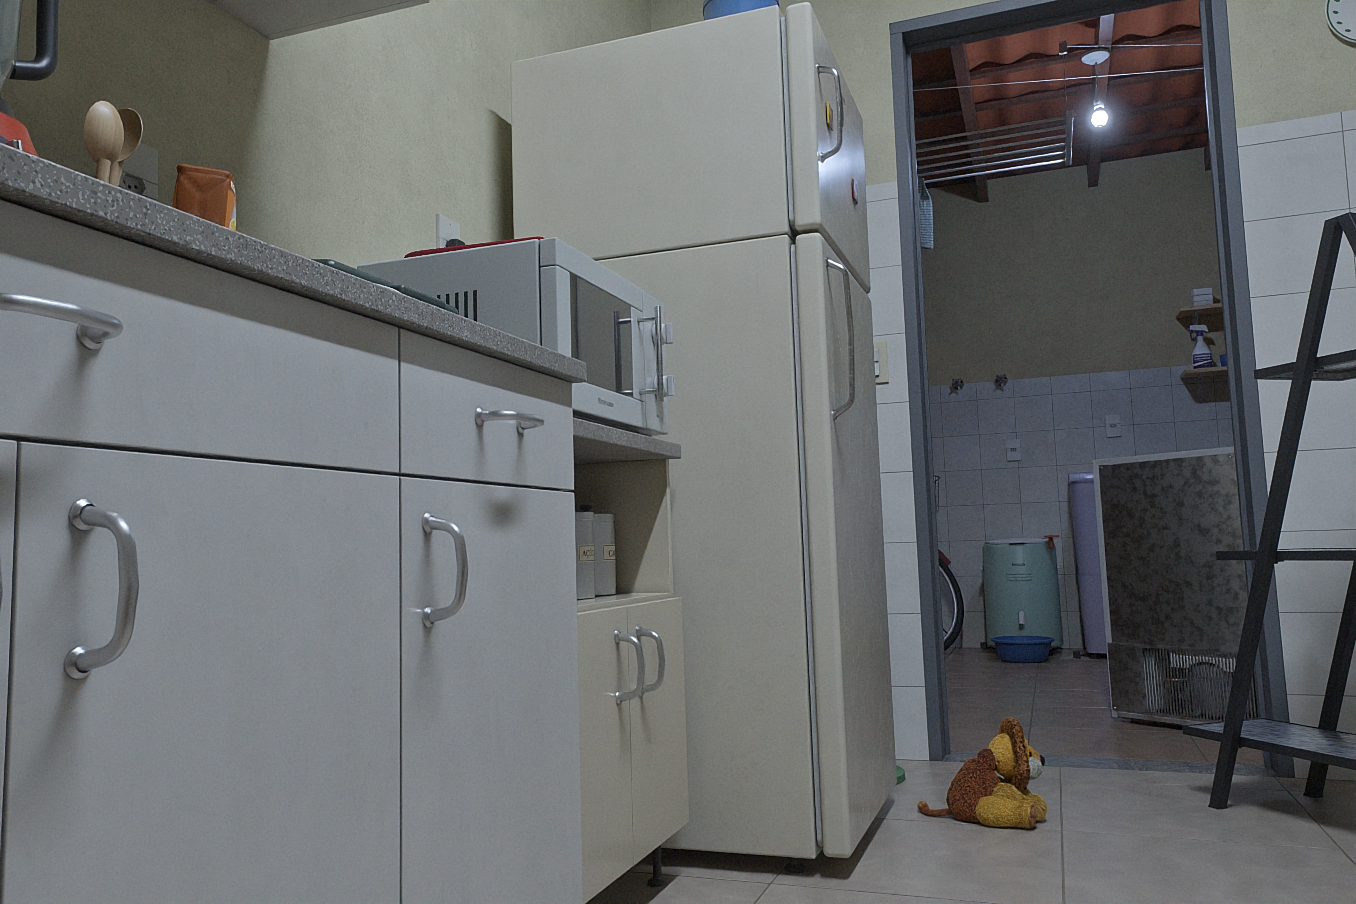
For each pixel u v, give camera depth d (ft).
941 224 20.032
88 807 2.236
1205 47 9.402
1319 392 8.588
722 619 6.483
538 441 4.291
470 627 3.705
